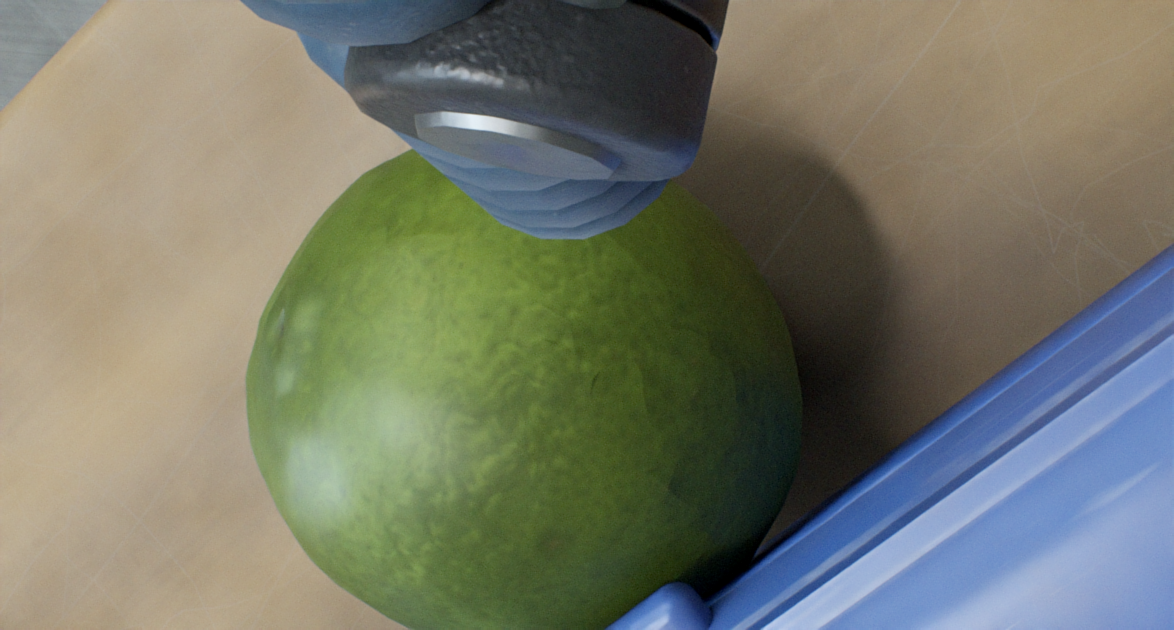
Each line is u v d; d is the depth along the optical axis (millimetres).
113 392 291
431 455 196
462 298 197
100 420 292
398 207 208
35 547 301
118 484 294
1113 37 237
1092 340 187
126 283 286
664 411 200
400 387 197
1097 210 242
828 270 254
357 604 285
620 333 198
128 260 285
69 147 285
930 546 178
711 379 204
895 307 252
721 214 257
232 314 282
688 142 67
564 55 62
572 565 202
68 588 300
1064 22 239
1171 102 237
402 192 210
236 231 279
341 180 273
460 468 196
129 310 287
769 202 254
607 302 199
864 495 201
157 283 285
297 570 287
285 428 209
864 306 253
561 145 66
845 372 256
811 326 256
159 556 294
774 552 214
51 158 286
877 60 247
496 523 198
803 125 251
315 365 206
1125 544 167
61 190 287
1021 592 171
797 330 257
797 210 254
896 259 251
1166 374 168
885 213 250
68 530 298
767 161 253
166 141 280
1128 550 167
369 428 199
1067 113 241
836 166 251
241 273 280
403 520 200
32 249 290
